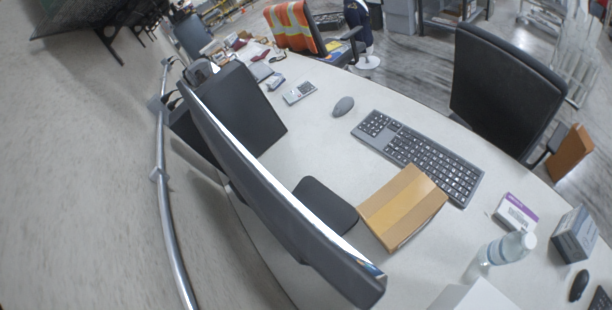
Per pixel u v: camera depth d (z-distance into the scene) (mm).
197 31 2931
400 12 2086
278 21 1248
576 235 197
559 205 319
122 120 330
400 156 578
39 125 75
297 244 106
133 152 318
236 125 634
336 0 4126
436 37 2141
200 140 570
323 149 703
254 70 1211
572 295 152
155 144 443
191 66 1408
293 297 454
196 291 228
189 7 5451
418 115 663
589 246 156
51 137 98
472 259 374
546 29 1706
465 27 473
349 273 90
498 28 1976
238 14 7684
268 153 771
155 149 427
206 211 477
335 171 640
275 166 724
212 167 801
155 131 488
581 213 212
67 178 114
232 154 164
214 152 276
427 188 423
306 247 104
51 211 69
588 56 576
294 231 111
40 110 78
